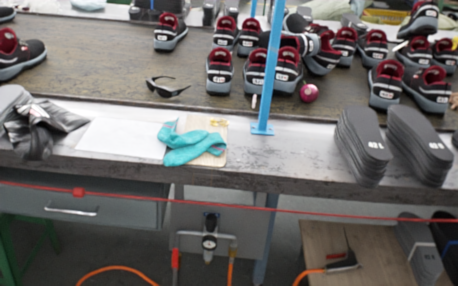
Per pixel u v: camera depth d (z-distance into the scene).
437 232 1.299
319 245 1.337
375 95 1.360
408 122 1.119
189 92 1.422
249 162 1.084
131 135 1.164
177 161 1.050
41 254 1.653
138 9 2.110
